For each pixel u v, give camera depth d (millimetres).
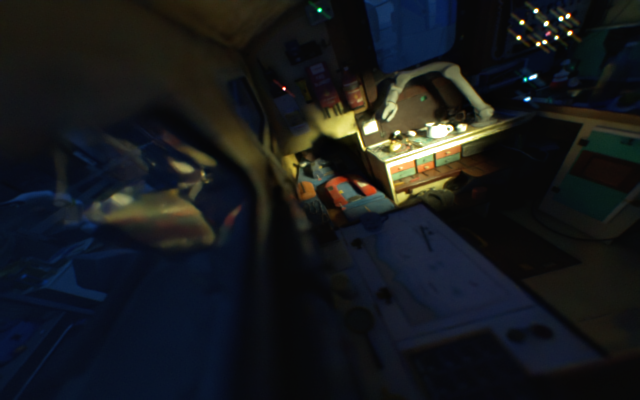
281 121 1299
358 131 1434
